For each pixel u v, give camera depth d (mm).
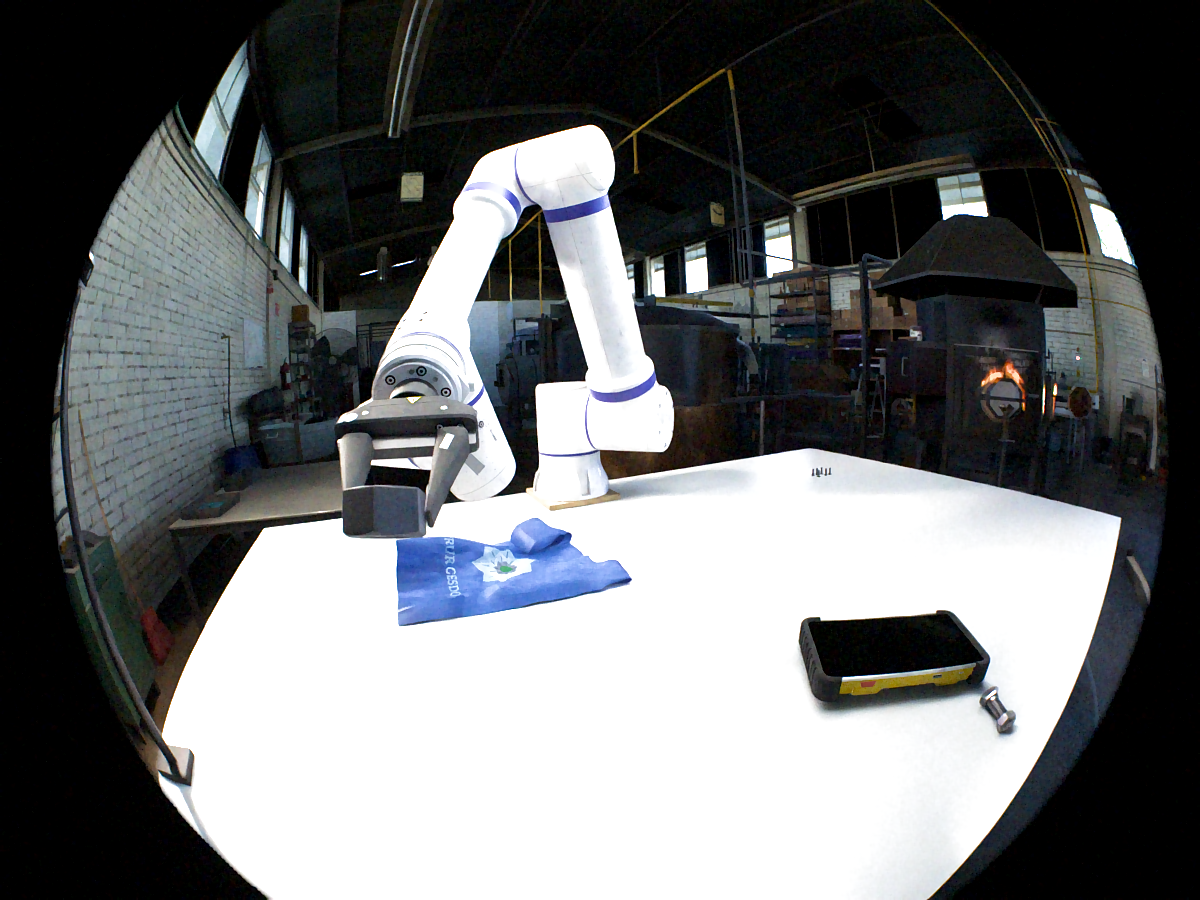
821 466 1527
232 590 682
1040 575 595
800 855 254
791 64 5049
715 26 4594
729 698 470
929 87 4246
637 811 325
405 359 437
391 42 3697
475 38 4253
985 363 2741
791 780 339
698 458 3957
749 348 4449
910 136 5764
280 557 854
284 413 4703
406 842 273
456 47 4351
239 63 2342
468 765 376
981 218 2638
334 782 323
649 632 619
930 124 5181
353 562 852
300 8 2032
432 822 301
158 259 1985
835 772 337
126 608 1076
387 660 541
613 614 672
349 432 384
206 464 3161
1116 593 1434
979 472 4337
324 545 936
